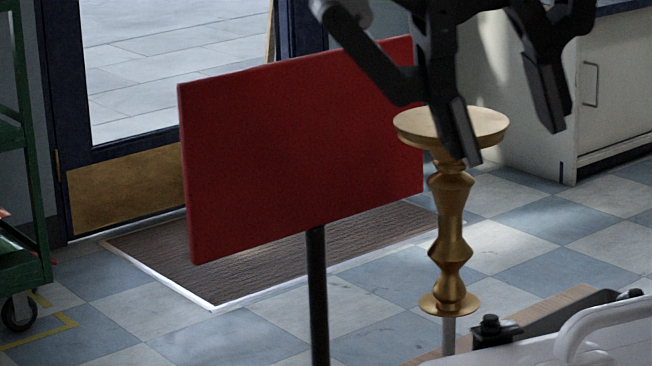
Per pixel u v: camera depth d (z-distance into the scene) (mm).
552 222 3443
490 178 3832
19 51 2635
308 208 1024
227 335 2827
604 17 3652
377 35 3959
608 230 3366
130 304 3011
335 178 1035
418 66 512
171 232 3467
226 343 2787
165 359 2717
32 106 3214
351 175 1046
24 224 3293
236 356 2722
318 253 1041
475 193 3703
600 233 3347
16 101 3178
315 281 1051
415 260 3218
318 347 1075
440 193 886
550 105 517
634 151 3967
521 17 487
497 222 3461
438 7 476
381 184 1073
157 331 2858
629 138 3930
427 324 2844
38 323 2915
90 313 2965
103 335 2844
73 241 3438
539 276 3082
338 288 3064
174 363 2697
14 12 2600
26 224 3298
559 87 518
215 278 3141
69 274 3206
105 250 3364
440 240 908
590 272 3091
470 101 4006
